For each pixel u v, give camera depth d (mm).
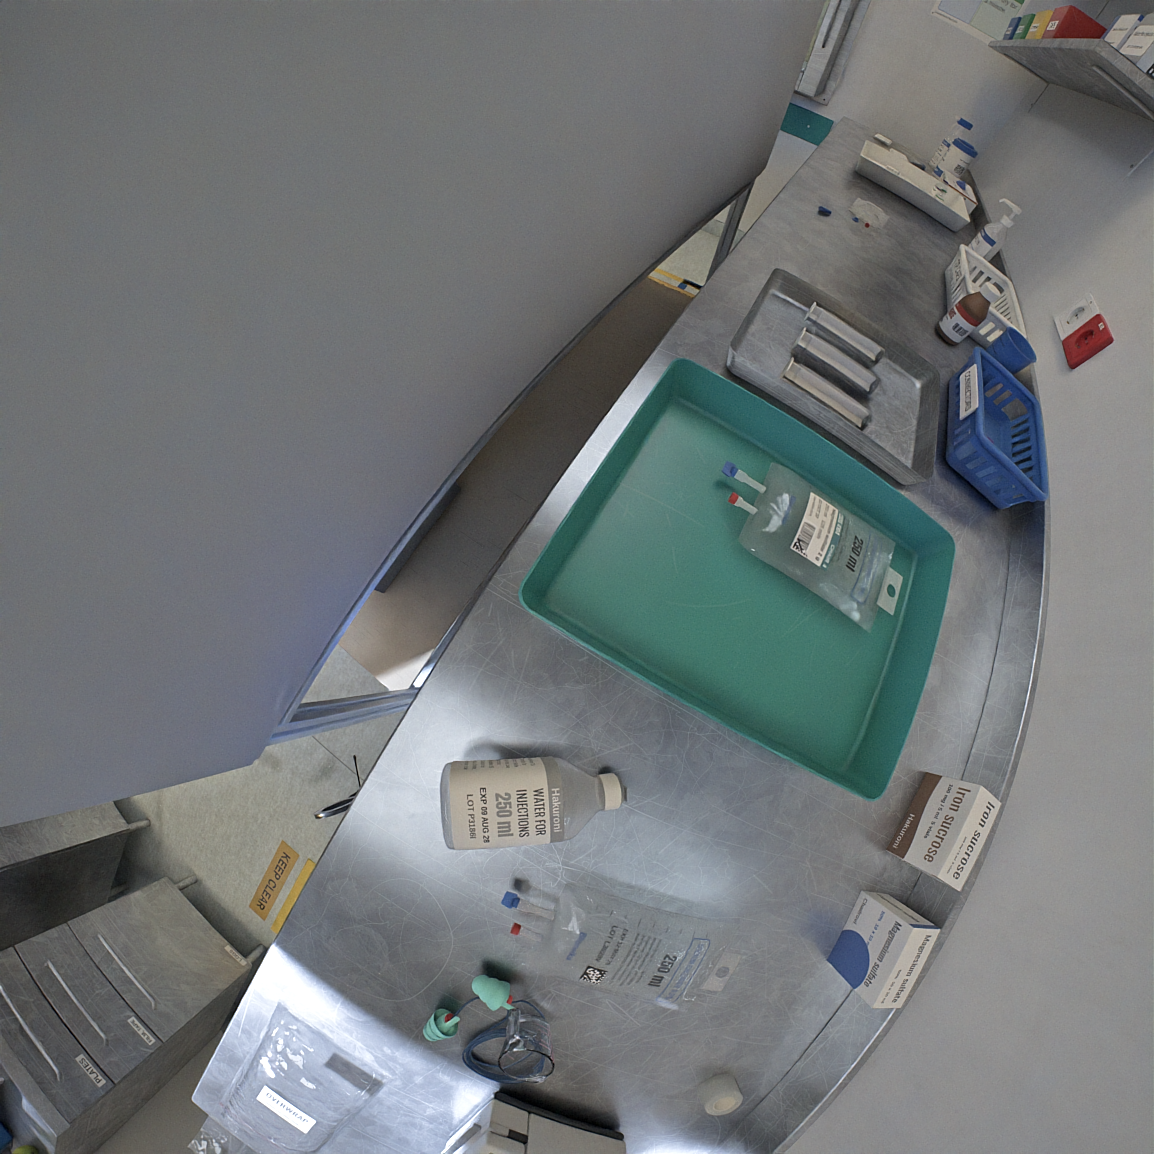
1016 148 490
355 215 168
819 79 740
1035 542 334
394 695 837
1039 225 413
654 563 357
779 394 400
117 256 80
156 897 696
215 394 164
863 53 643
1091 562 252
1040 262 412
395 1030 226
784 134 1117
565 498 374
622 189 369
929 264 555
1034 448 354
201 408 160
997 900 188
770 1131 160
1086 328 293
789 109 995
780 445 378
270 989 225
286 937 248
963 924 202
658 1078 216
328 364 227
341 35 81
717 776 311
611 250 454
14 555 88
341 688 1158
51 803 123
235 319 149
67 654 128
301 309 182
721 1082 204
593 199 343
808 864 286
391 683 952
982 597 358
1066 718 222
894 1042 167
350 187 152
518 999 246
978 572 367
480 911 273
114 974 393
